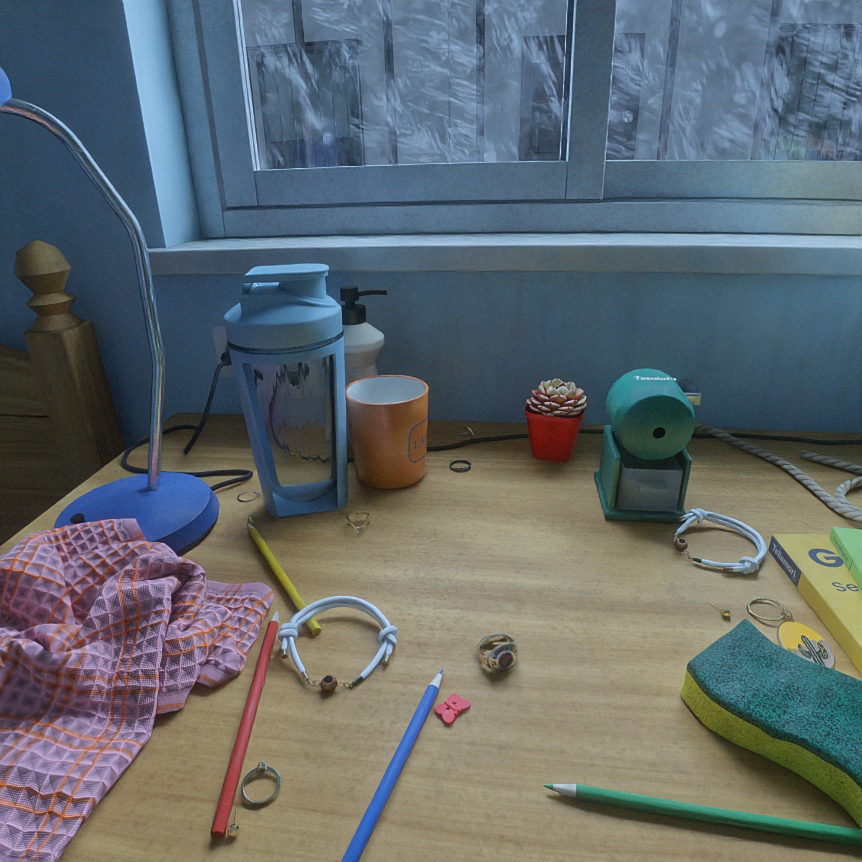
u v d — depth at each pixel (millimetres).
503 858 257
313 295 458
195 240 759
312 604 400
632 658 364
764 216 671
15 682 316
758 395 672
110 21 595
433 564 458
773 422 683
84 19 597
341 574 450
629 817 272
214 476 600
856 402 658
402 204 740
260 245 673
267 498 519
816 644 363
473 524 508
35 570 377
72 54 614
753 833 261
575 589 426
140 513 482
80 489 581
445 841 265
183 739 318
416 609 412
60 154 662
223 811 274
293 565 461
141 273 457
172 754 309
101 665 329
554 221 707
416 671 360
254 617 391
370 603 419
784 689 306
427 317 687
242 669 364
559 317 666
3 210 700
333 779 295
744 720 294
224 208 763
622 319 657
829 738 277
